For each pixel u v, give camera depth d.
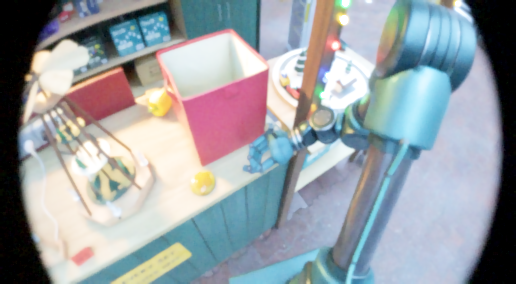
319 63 0.553
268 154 0.791
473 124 2.200
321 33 0.507
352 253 0.327
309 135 0.562
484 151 1.960
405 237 1.457
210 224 0.848
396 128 0.256
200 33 2.054
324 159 1.576
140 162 0.704
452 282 1.245
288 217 1.539
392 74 0.258
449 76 0.227
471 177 1.765
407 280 1.285
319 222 1.522
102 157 0.562
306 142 0.573
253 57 0.687
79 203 0.605
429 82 0.230
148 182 0.674
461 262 1.322
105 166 0.676
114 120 0.872
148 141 0.811
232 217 0.930
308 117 0.697
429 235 1.460
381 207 0.296
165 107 0.858
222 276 1.300
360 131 0.463
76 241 0.575
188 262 0.980
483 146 2.002
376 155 0.294
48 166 0.723
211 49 0.768
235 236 1.118
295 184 1.059
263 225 1.299
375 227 0.306
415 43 0.222
